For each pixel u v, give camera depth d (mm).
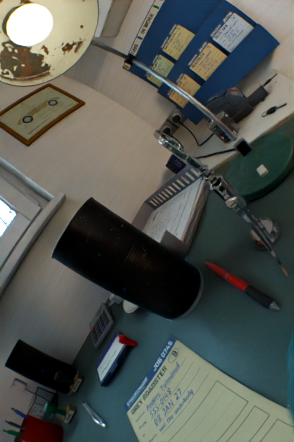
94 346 358
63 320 481
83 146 701
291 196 158
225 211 279
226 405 77
